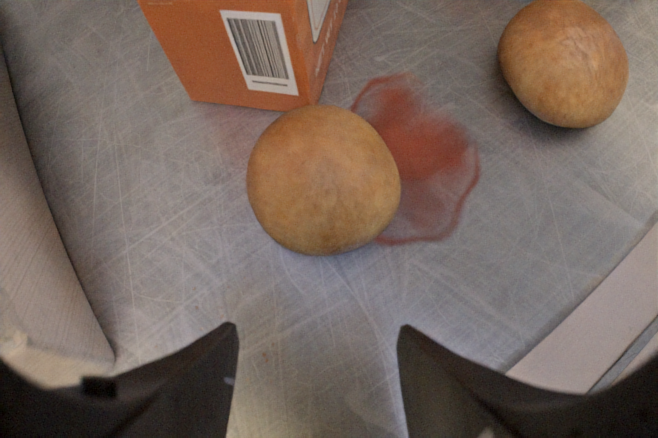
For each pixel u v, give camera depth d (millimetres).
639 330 255
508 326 204
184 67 221
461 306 208
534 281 210
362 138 193
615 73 200
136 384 76
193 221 229
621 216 217
